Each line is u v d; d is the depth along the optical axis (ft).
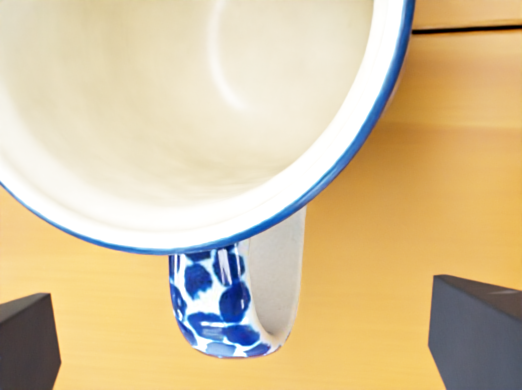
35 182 0.499
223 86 0.716
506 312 0.250
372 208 0.712
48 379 0.312
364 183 0.711
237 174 0.627
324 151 0.443
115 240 0.475
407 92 0.691
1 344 0.265
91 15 0.619
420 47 0.683
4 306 0.289
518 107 0.665
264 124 0.705
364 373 0.732
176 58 0.707
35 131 0.524
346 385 0.739
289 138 0.691
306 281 0.739
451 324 0.300
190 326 0.513
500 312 0.254
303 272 0.738
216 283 0.498
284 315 0.579
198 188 0.571
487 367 0.269
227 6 0.708
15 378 0.277
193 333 0.516
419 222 0.701
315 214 0.728
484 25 0.668
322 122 0.684
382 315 0.721
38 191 0.493
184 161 0.633
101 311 0.808
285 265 0.607
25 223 0.822
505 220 0.679
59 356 0.325
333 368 0.741
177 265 0.508
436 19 0.676
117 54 0.650
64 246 0.812
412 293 0.710
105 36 0.637
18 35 0.545
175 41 0.706
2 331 0.265
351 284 0.726
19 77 0.538
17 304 0.292
